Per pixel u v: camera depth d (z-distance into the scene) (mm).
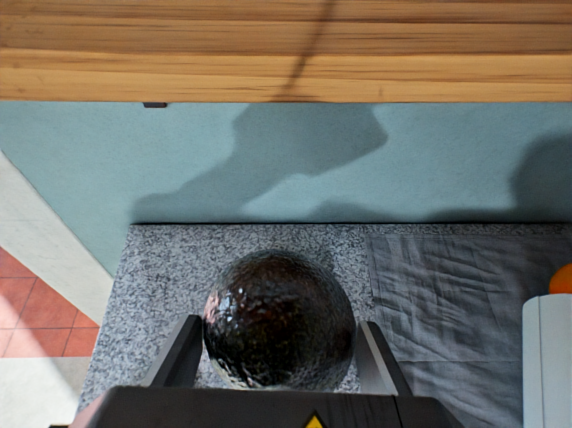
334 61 137
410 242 599
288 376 140
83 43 138
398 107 431
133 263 573
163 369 127
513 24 149
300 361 140
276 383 140
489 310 534
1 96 149
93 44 138
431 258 582
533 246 597
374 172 524
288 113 437
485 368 488
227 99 150
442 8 156
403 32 145
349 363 167
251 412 96
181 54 135
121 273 563
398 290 550
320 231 611
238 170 517
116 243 675
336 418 96
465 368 488
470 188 555
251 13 152
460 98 151
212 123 448
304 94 149
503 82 145
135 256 580
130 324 518
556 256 587
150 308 532
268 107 429
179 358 135
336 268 572
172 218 612
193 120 444
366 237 604
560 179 541
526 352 454
